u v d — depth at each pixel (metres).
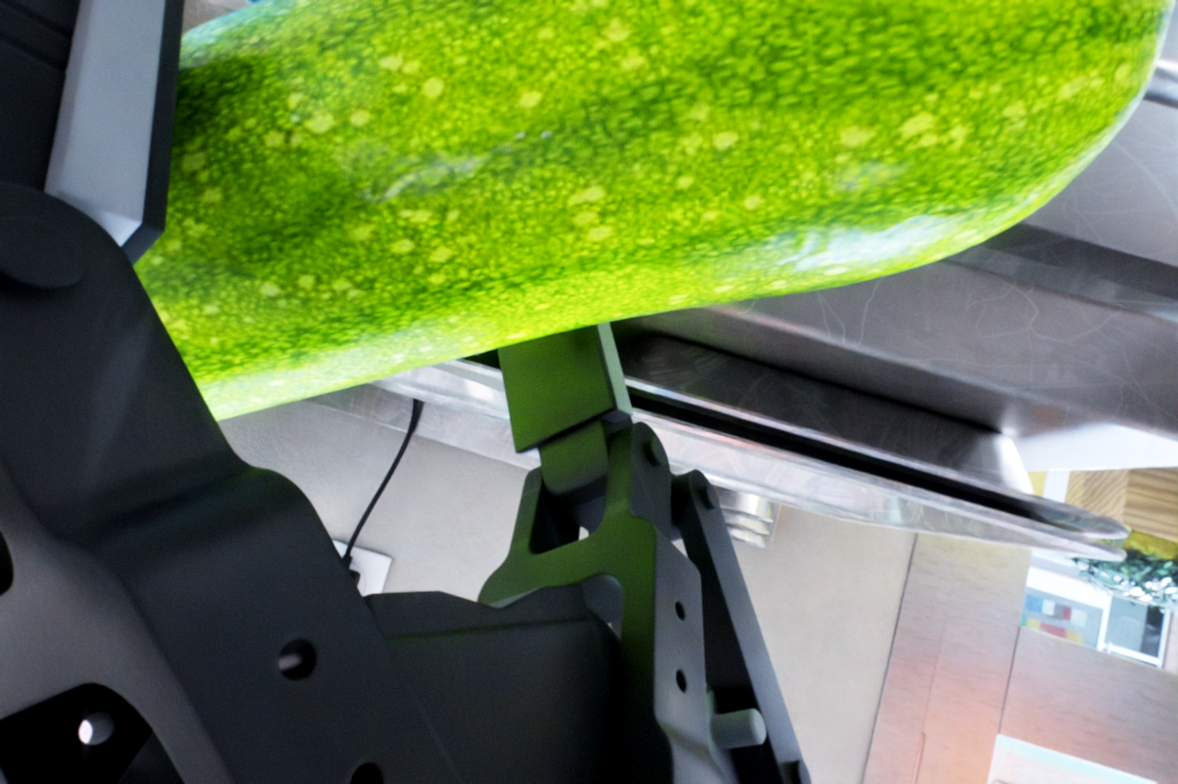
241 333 0.075
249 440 0.746
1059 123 0.066
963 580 0.729
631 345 0.266
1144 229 0.187
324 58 0.065
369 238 0.069
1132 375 0.207
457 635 0.056
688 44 0.061
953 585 0.728
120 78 0.050
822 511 0.482
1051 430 0.233
